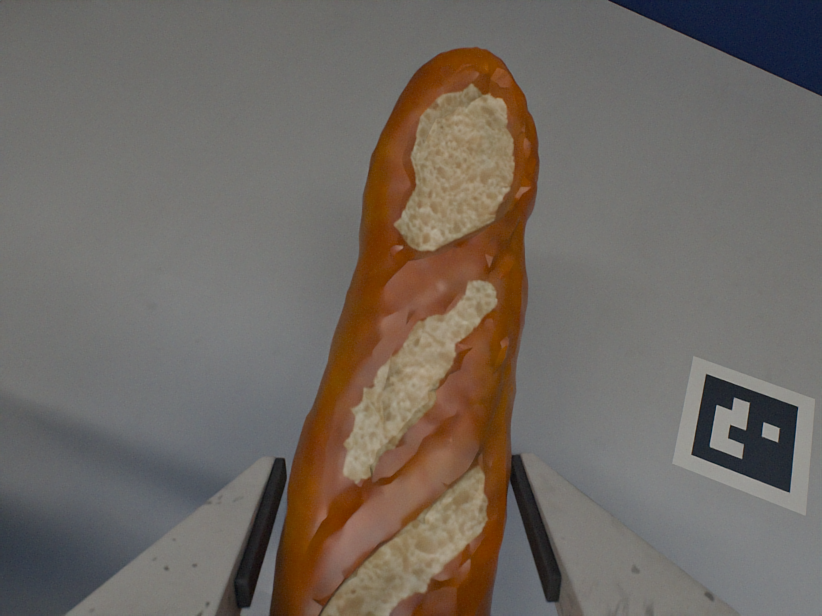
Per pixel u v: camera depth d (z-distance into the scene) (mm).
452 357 106
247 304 287
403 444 99
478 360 105
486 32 391
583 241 307
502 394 108
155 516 238
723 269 299
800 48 352
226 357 272
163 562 86
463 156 120
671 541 234
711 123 350
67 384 265
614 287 293
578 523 95
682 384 267
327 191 322
